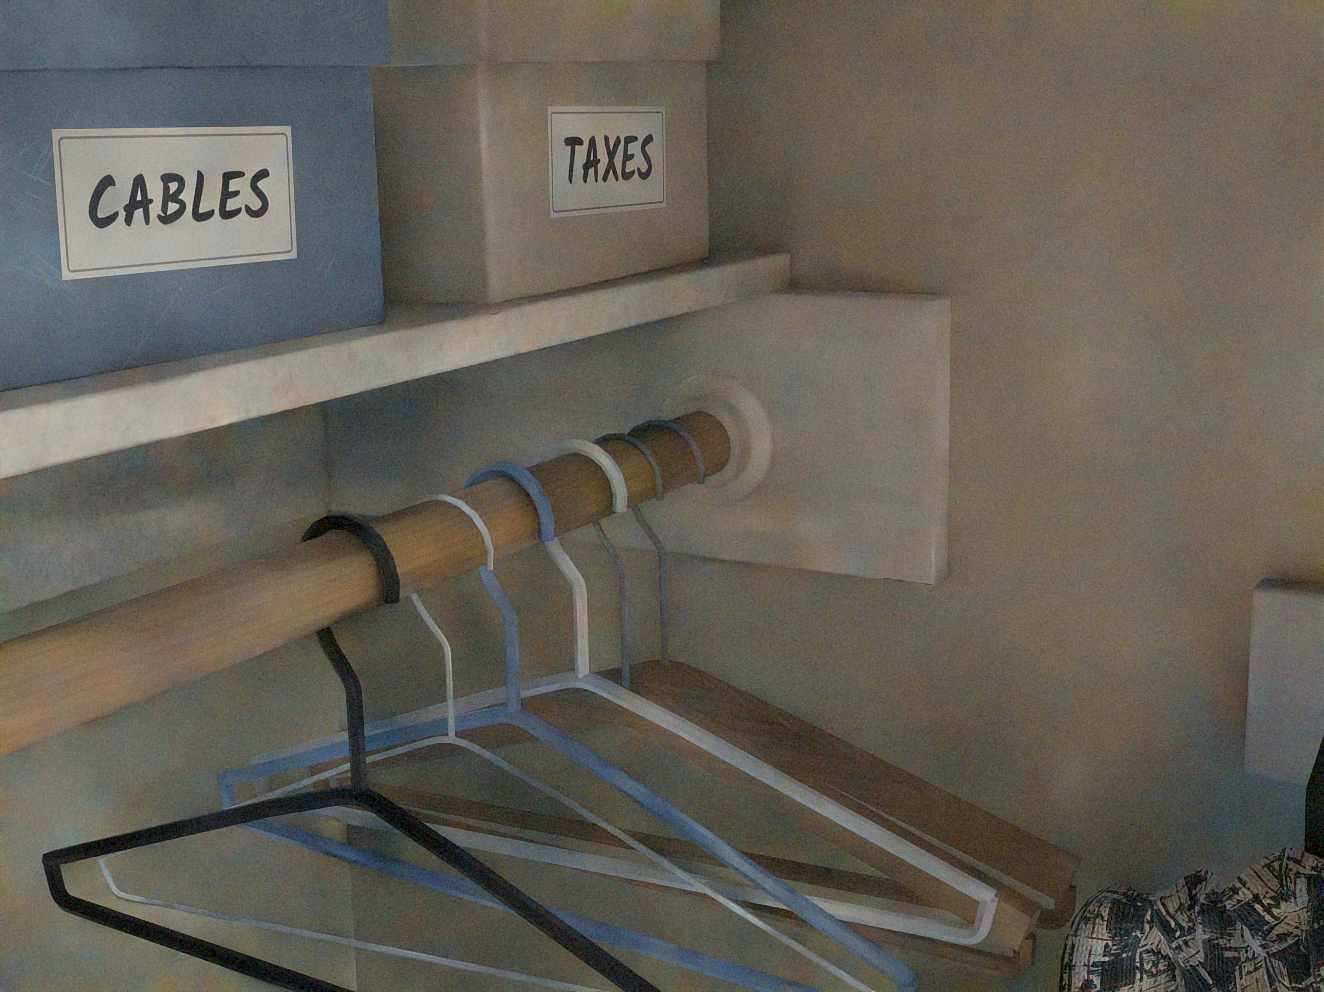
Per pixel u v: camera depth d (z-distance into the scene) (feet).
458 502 2.461
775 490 3.083
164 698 3.351
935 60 2.858
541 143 2.479
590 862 2.878
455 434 3.404
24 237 1.814
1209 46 2.646
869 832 2.646
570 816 3.524
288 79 2.084
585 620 2.801
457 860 2.299
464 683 3.593
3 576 2.937
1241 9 2.614
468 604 3.549
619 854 3.482
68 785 3.175
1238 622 2.791
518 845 2.937
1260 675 2.726
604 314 2.571
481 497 2.514
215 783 3.486
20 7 1.762
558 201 2.525
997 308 2.887
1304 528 2.713
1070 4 2.735
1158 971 2.620
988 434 2.936
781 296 3.005
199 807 3.455
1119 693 2.910
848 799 2.774
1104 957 2.590
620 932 2.629
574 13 2.489
